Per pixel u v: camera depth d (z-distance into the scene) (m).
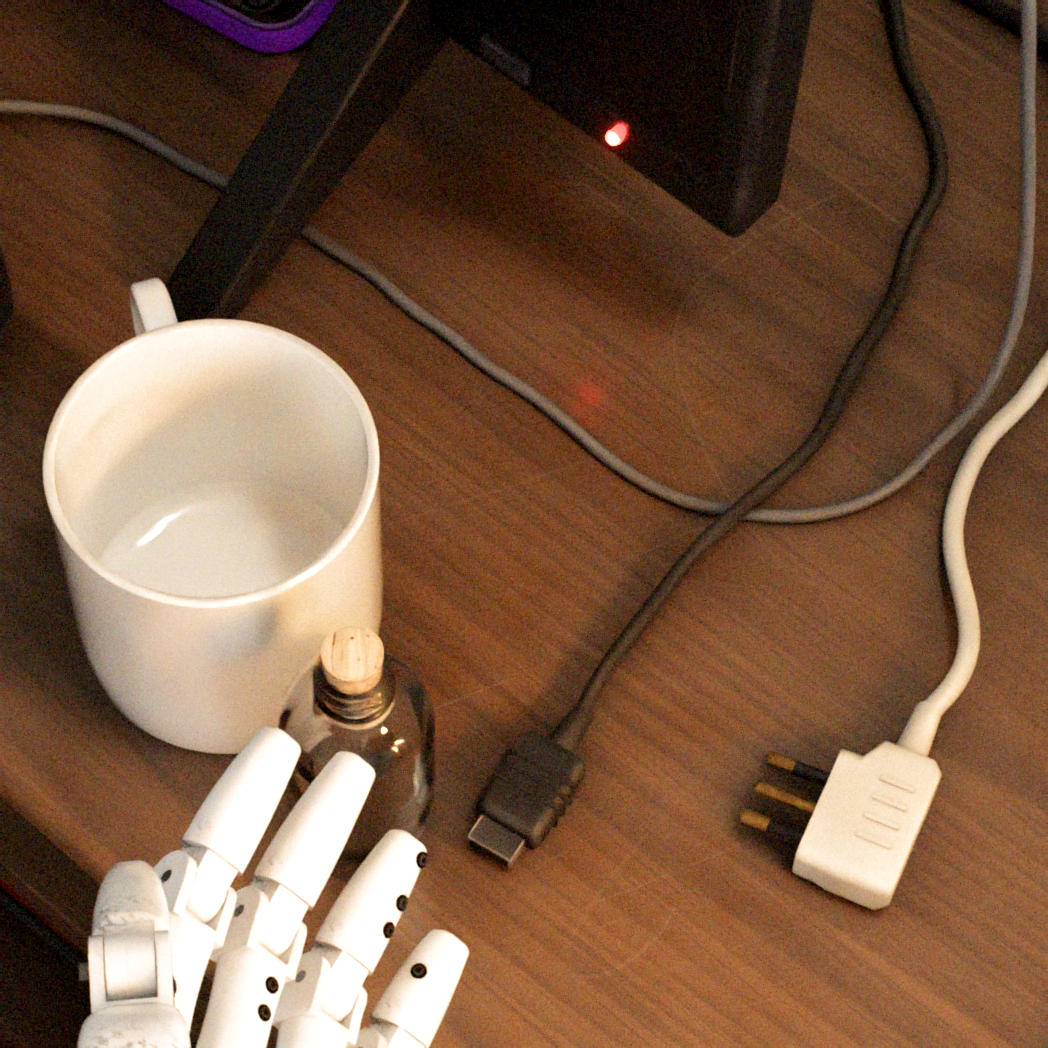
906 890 0.779
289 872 0.591
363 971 0.602
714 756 0.797
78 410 0.746
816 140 0.901
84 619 0.757
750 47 0.737
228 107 0.901
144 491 0.809
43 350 0.856
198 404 0.784
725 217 0.802
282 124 0.839
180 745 0.791
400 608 0.817
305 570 0.717
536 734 0.786
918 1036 0.759
